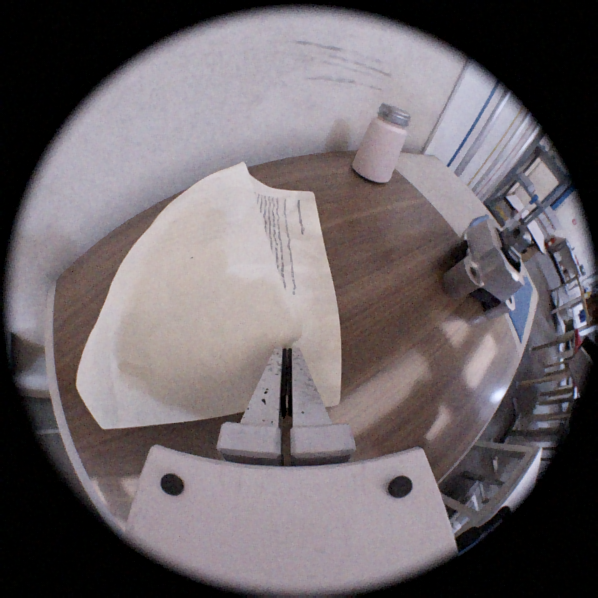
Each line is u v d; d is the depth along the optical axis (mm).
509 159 477
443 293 173
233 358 115
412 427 125
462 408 132
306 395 73
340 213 193
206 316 112
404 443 120
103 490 60
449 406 132
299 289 143
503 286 127
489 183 703
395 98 180
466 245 154
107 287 139
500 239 125
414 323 158
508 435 795
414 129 257
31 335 129
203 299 112
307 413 64
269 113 167
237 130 172
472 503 454
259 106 152
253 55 83
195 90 98
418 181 253
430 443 120
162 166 160
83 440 78
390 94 171
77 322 121
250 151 210
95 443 82
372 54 98
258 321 123
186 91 94
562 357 1187
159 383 103
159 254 102
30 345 133
